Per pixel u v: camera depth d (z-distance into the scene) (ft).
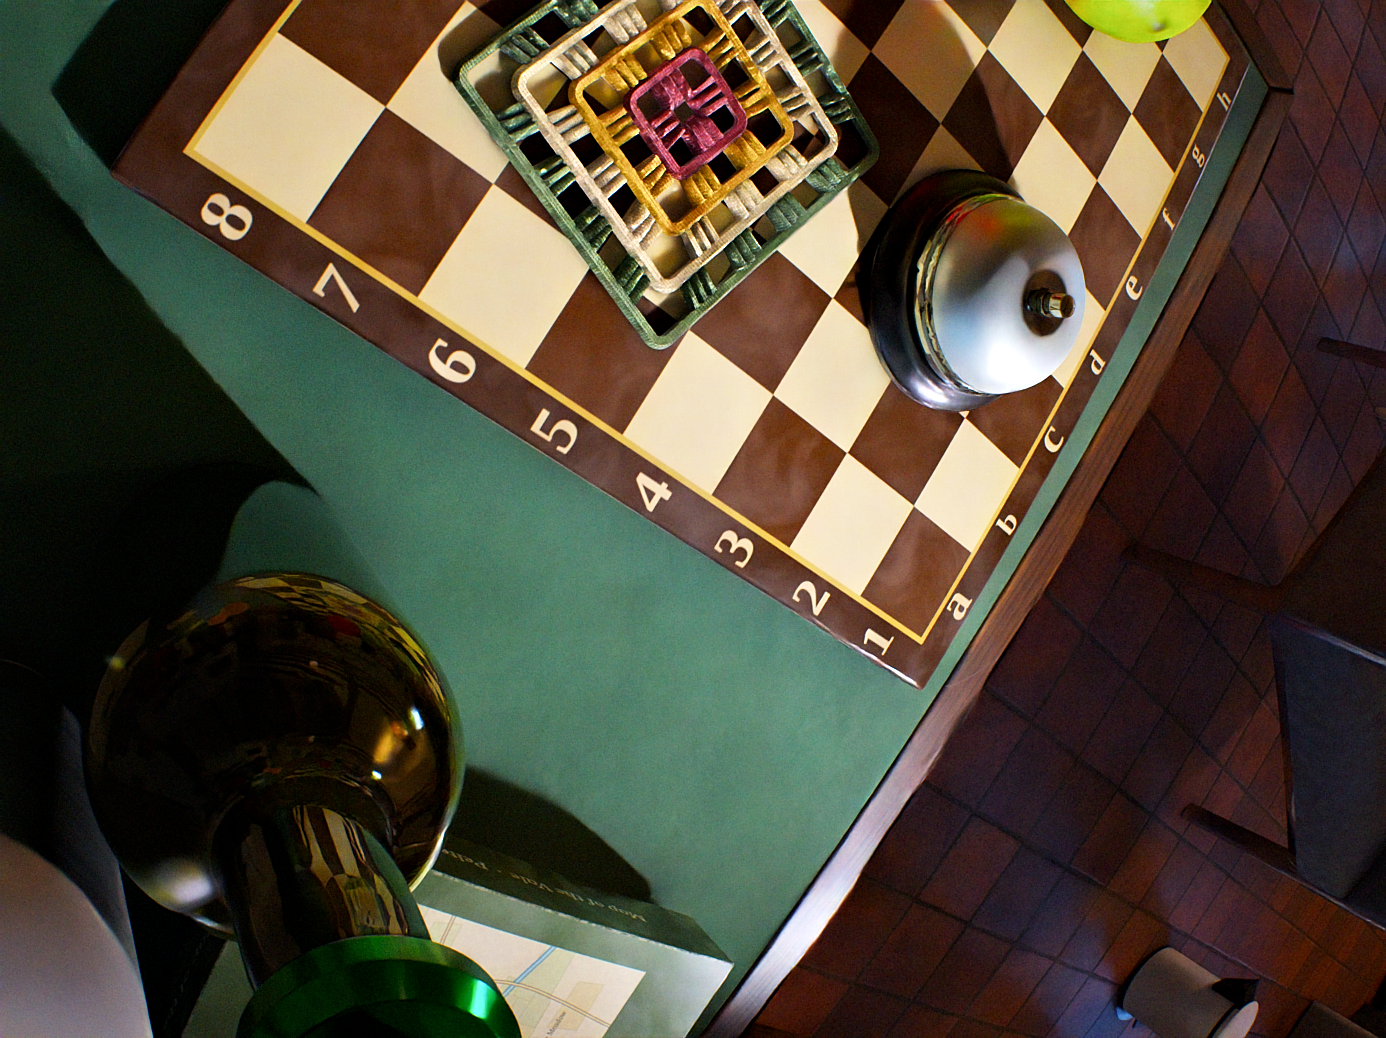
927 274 1.096
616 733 1.195
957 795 5.057
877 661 1.291
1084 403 1.352
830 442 1.174
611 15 0.923
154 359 0.867
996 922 5.530
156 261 0.845
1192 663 5.793
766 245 1.063
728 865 1.325
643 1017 1.141
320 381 0.946
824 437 1.168
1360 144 5.618
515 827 1.164
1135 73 1.263
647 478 1.079
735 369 1.095
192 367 0.886
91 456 0.858
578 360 1.013
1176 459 5.238
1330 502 6.228
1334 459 6.133
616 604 1.153
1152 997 6.337
